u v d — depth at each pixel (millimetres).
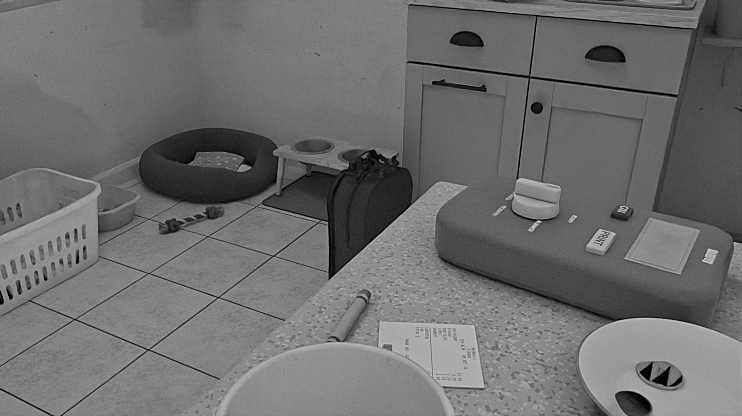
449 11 1864
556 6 1707
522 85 1845
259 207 2653
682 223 459
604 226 454
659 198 2273
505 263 440
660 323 372
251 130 3106
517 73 1839
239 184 2647
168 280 2142
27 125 2394
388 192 1935
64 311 1973
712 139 2159
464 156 2027
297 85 2877
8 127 2329
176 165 2644
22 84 2342
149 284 2115
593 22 1692
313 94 2855
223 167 2845
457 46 1893
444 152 2055
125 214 2464
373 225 1905
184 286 2110
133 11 2716
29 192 2297
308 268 2216
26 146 2409
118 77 2720
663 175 2070
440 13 1879
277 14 2785
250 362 373
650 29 1634
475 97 1935
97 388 1670
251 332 1888
